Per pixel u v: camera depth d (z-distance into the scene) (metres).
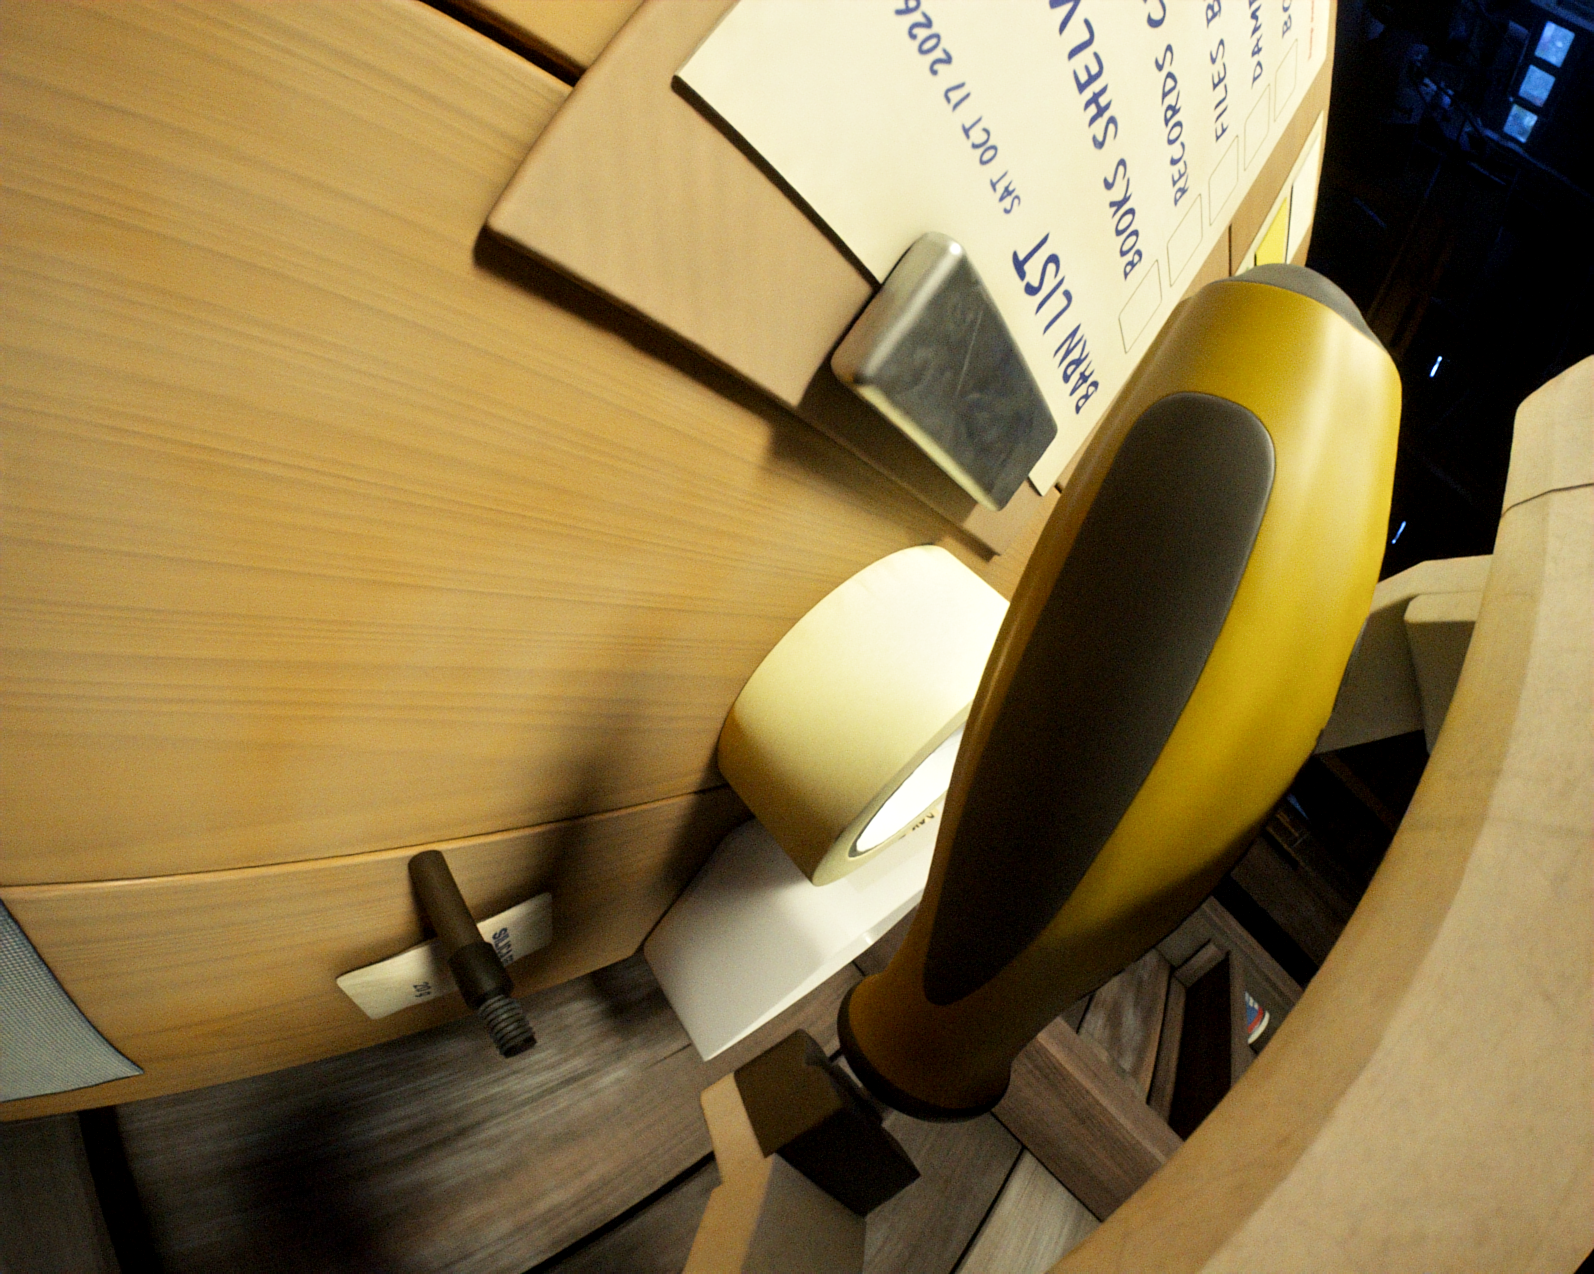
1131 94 0.109
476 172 0.060
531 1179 0.247
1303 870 1.945
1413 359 6.569
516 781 0.144
